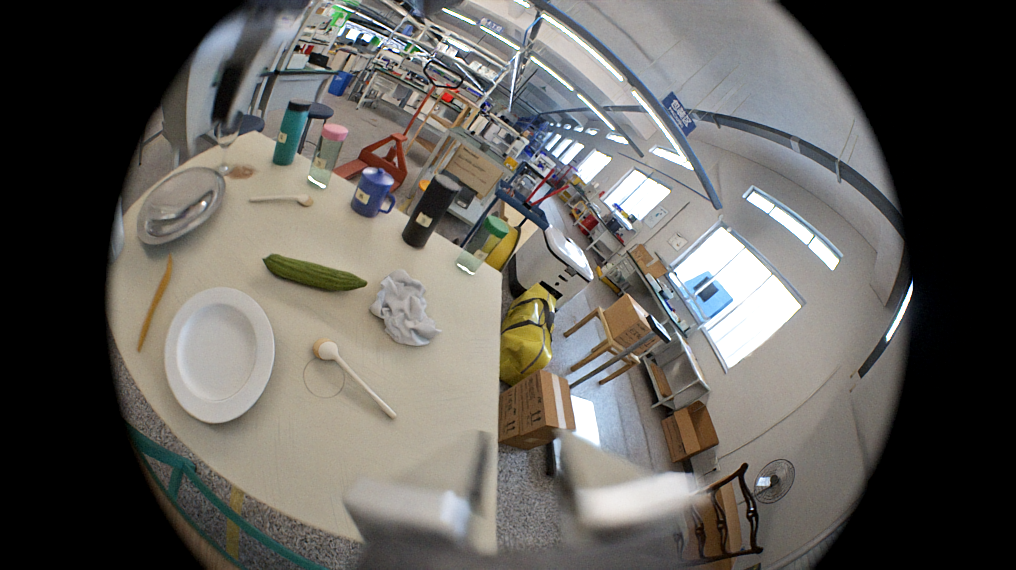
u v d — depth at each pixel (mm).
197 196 174
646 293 4439
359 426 271
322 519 158
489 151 2062
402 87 2838
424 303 457
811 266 1651
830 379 1022
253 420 170
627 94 5533
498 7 3747
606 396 2194
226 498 241
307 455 199
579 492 52
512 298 2193
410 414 332
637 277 4093
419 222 527
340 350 316
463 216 2269
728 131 2947
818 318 1429
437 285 549
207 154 210
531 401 1160
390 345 383
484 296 638
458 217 2269
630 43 2899
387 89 2661
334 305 350
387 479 248
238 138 308
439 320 489
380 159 1862
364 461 245
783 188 2207
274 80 622
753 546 317
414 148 3057
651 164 5861
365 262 447
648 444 2150
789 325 1853
